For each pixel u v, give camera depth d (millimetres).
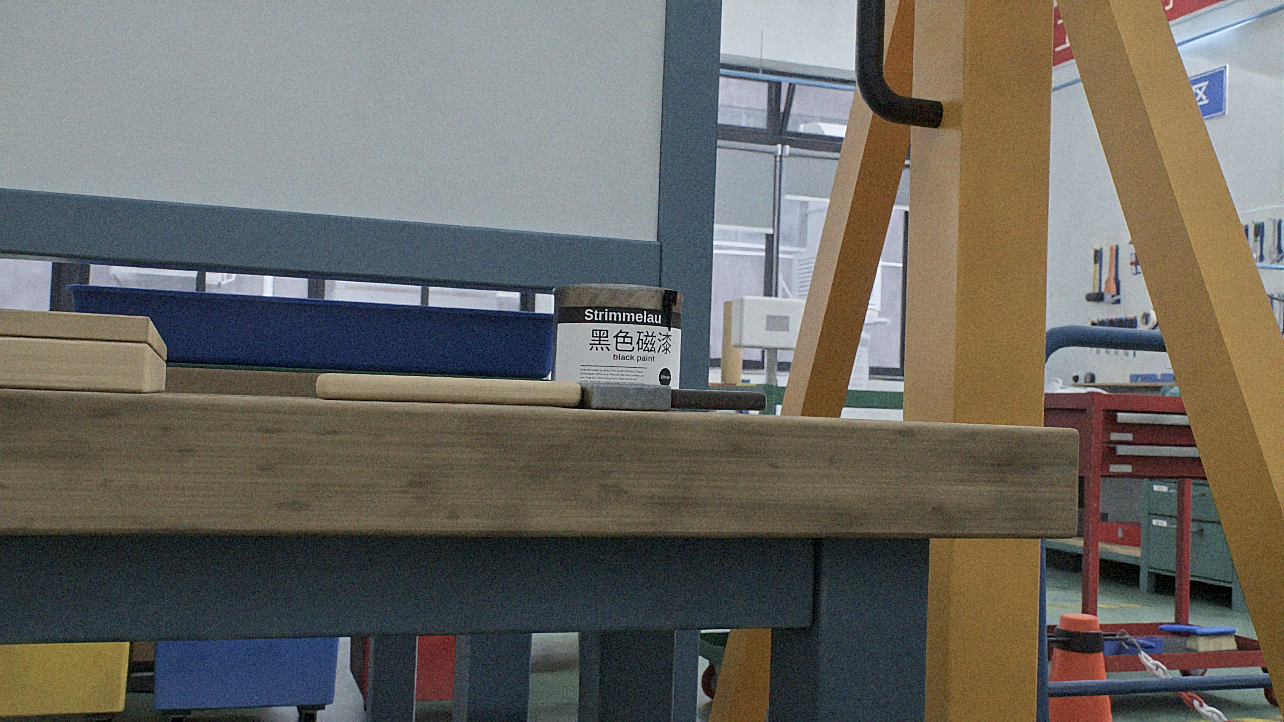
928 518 495
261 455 416
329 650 2829
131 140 805
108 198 790
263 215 819
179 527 408
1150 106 802
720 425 468
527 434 445
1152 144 792
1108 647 3573
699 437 465
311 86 841
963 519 500
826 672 512
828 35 8290
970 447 502
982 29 972
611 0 910
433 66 868
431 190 865
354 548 459
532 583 480
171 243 801
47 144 790
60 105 792
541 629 481
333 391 519
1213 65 6724
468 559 472
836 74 8456
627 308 725
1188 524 3991
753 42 8118
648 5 919
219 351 891
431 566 468
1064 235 7849
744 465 471
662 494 460
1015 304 975
